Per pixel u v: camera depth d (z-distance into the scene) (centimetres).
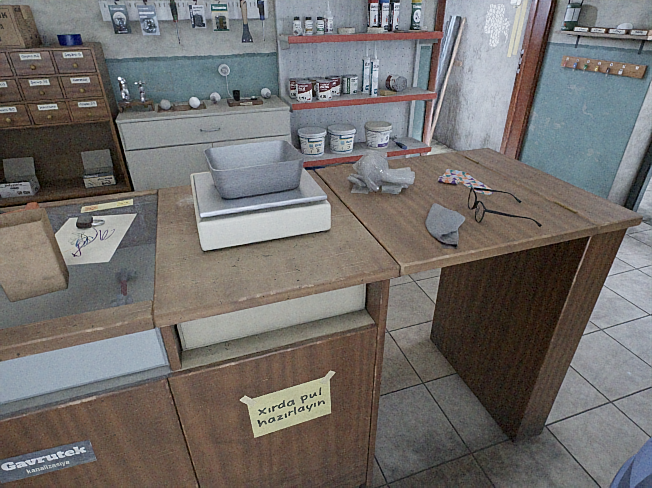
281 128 242.4
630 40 257.2
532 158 347.5
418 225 100.4
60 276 77.5
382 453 146.0
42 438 79.3
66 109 209.4
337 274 82.4
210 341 89.7
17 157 238.4
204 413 90.3
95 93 210.1
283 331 94.1
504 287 138.8
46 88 202.4
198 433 92.8
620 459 143.5
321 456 113.1
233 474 104.2
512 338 139.3
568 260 112.0
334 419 106.9
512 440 148.8
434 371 178.4
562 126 314.4
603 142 285.4
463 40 404.6
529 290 127.9
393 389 170.3
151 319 71.9
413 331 200.3
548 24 307.8
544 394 137.9
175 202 113.2
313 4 247.5
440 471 140.3
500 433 152.5
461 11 400.2
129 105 225.8
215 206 87.3
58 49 196.6
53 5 211.5
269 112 235.6
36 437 78.7
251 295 76.7
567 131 311.0
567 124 310.0
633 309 213.4
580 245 107.6
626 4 255.8
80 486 88.8
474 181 124.3
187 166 235.3
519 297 132.7
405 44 277.6
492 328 148.7
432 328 191.5
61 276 77.6
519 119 348.7
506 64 357.1
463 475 139.0
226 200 90.0
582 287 114.2
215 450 97.5
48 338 67.3
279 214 90.2
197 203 89.2
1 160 236.5
